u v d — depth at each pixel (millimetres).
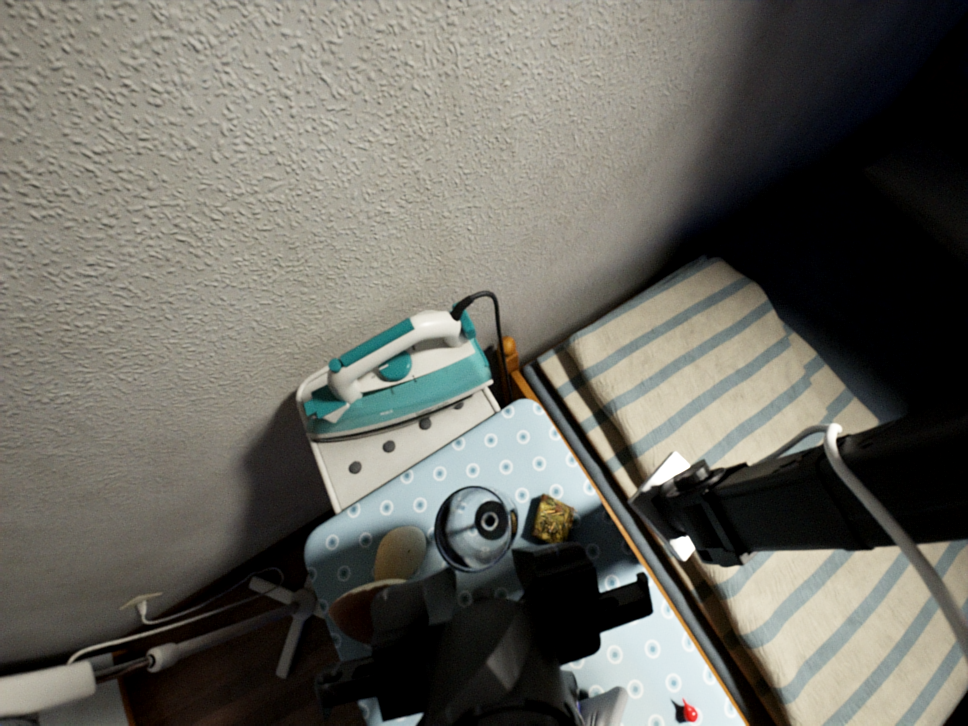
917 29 795
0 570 453
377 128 328
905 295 1008
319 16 237
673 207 838
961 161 1103
